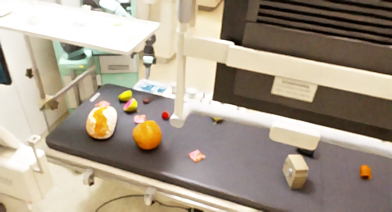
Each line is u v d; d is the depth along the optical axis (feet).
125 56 6.991
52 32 3.686
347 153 5.091
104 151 4.709
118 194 7.496
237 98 3.162
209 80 12.411
